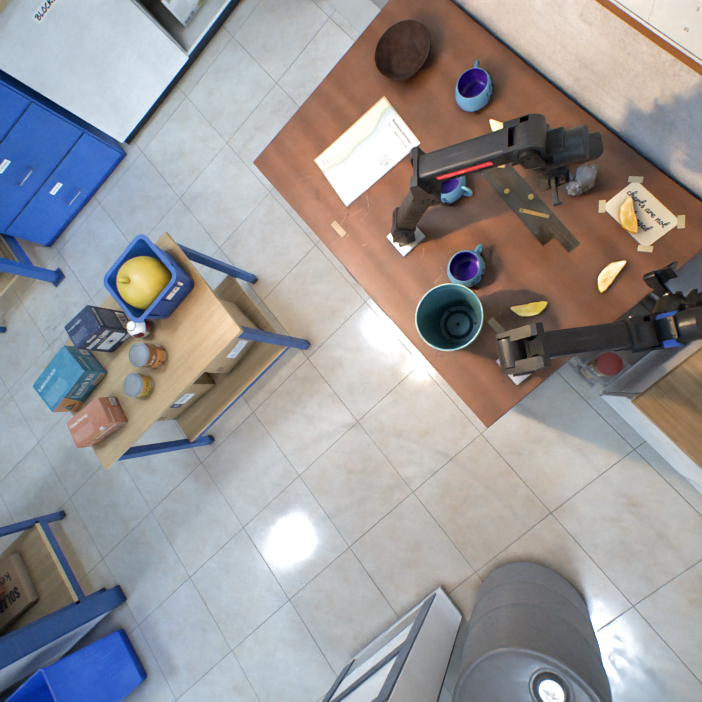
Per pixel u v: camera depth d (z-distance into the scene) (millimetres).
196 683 2589
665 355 1515
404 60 1479
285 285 2599
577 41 1129
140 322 1942
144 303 1840
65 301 3124
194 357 1931
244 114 2770
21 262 3015
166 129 2952
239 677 2509
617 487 1998
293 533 2471
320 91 1573
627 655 1949
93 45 2477
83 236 3114
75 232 3140
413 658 1638
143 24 2547
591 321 1249
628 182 1247
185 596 2656
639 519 1965
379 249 1463
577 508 2041
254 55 2774
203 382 2378
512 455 2142
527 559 2092
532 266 1309
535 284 1302
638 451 1983
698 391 1162
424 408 2291
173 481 2744
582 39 1109
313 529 2436
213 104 2848
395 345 2364
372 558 2322
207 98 2865
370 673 1780
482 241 1359
